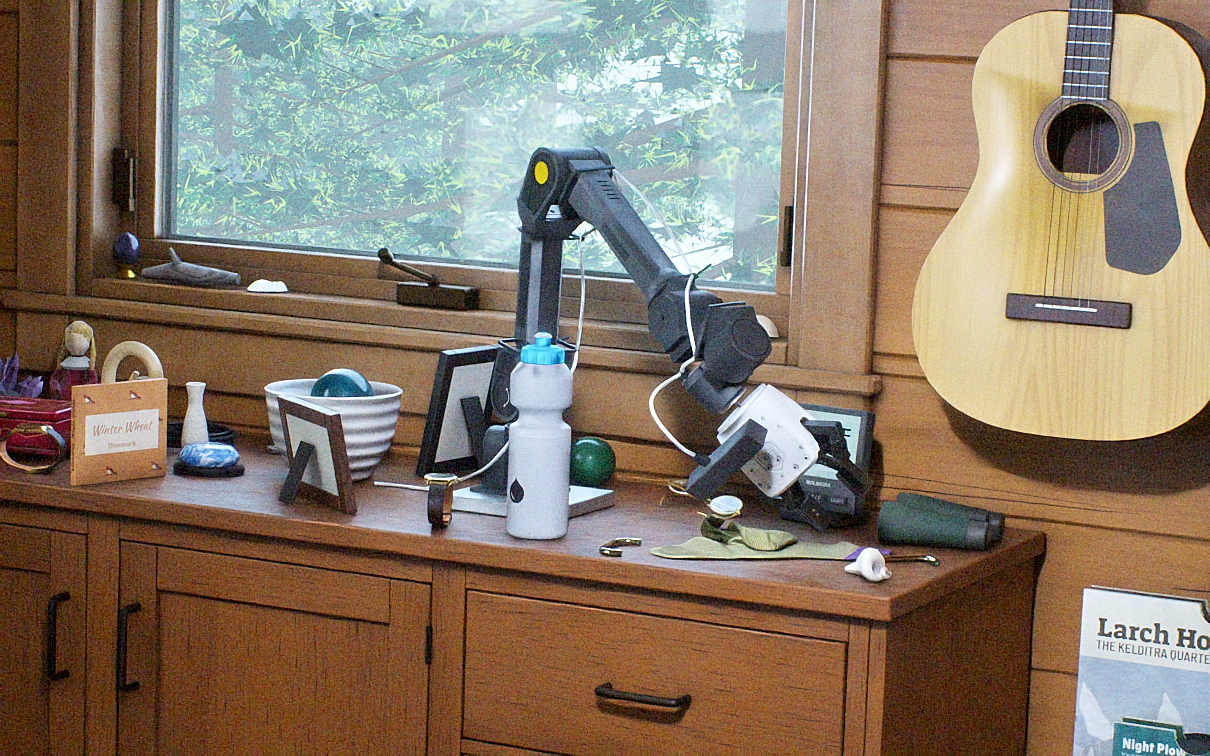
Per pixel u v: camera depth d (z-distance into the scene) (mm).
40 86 4398
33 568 3911
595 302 4126
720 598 3450
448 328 4156
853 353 3866
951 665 3568
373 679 3702
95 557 3863
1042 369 3594
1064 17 3562
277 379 4268
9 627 3948
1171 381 3524
